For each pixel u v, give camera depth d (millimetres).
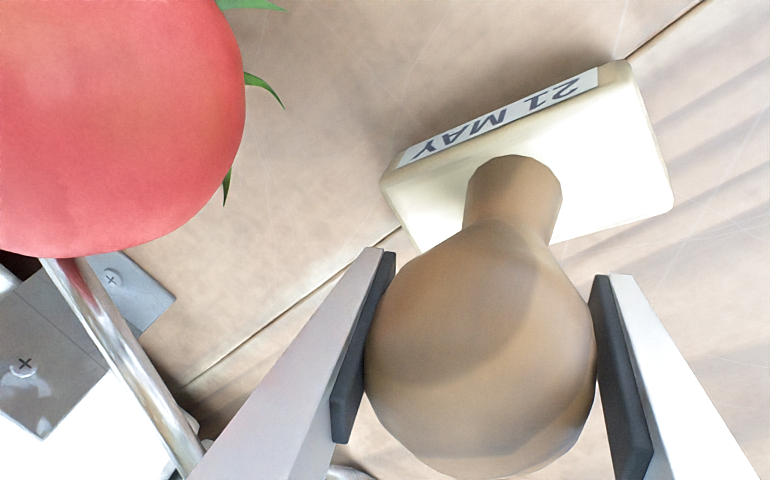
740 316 123
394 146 126
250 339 185
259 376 196
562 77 106
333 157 133
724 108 100
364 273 80
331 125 128
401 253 143
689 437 53
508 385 57
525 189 91
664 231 117
